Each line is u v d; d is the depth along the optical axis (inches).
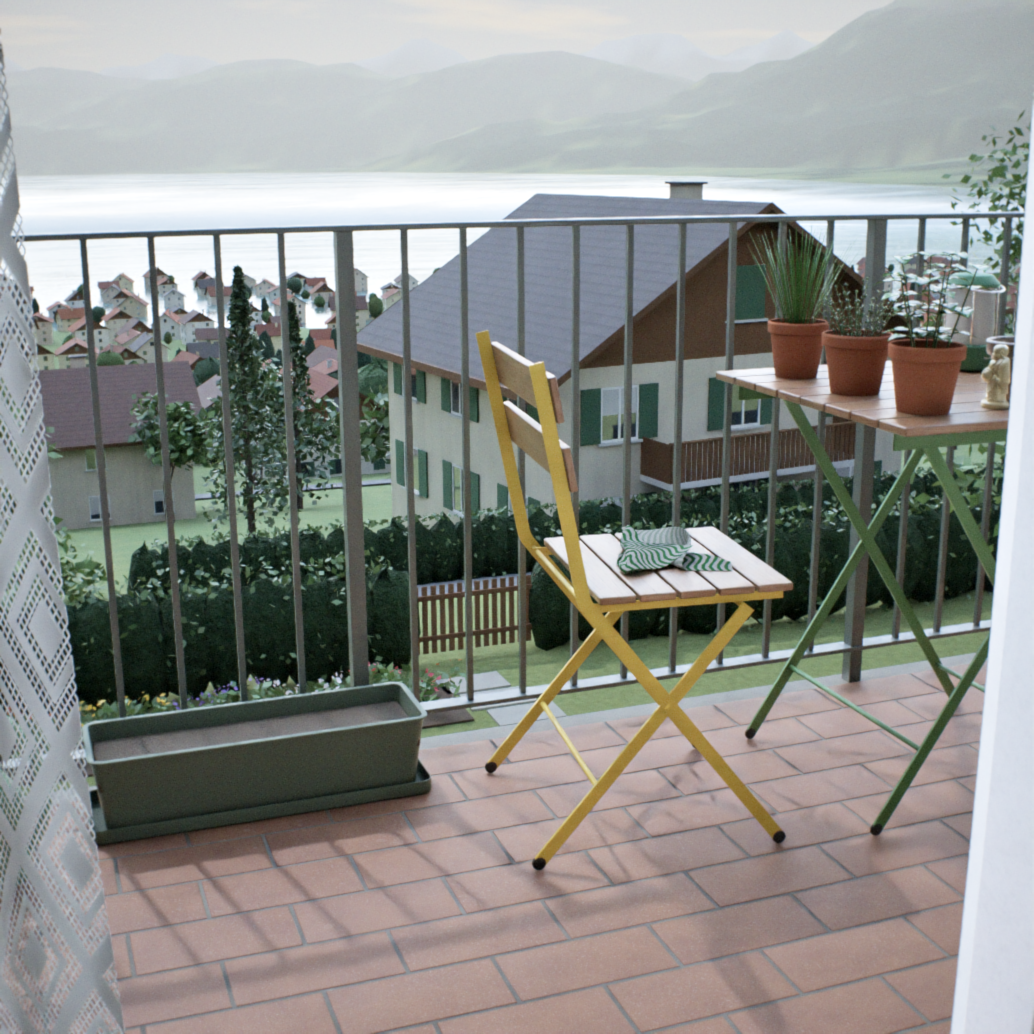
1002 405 84.75
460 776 99.46
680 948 77.36
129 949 77.52
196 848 89.04
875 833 89.83
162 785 89.86
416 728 95.03
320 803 93.91
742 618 84.85
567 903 82.23
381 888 84.17
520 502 95.59
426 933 79.08
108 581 93.50
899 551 116.05
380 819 92.95
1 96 25.11
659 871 85.86
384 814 93.80
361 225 93.07
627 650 83.24
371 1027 70.36
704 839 89.85
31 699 29.00
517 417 90.01
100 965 29.89
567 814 93.53
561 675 99.21
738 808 94.12
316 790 94.03
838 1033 69.44
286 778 92.88
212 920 80.48
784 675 105.00
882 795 95.72
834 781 98.00
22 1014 30.91
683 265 102.58
